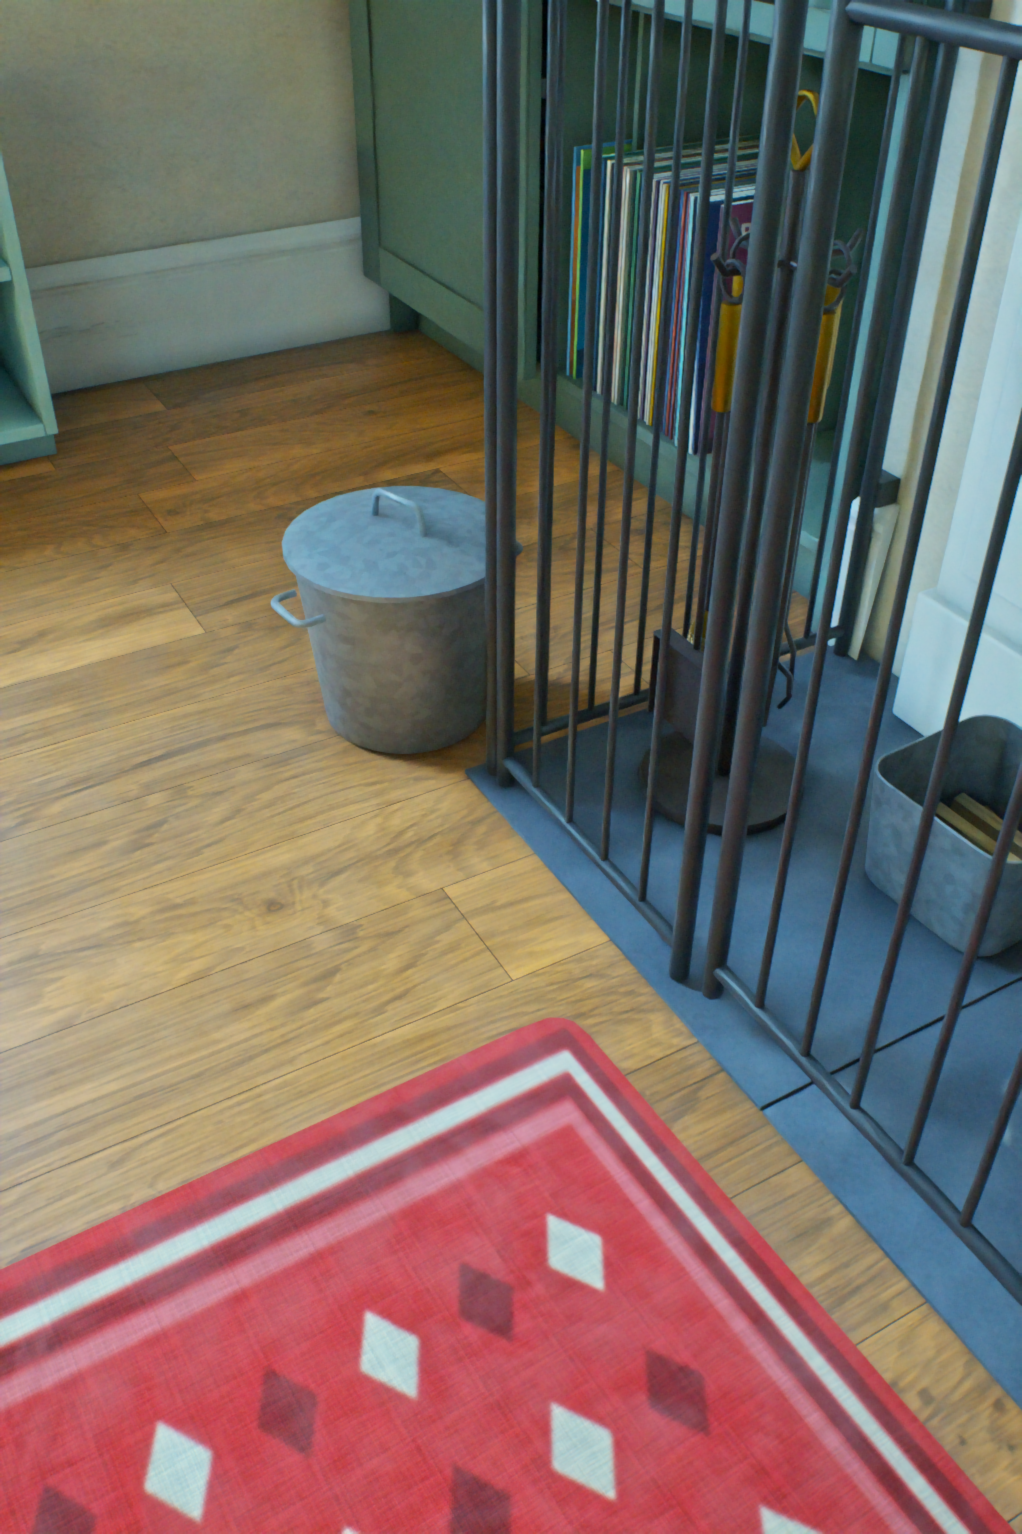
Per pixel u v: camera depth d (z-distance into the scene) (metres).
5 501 1.903
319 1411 0.865
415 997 1.158
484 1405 0.869
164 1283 0.937
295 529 1.381
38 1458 0.840
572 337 1.936
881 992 0.909
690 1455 0.843
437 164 2.020
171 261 2.197
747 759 0.967
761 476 1.171
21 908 1.244
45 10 1.933
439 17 1.886
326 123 2.220
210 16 2.045
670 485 1.884
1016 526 1.261
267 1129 1.048
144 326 2.229
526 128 1.769
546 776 1.395
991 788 1.302
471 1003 1.153
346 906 1.247
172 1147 1.034
